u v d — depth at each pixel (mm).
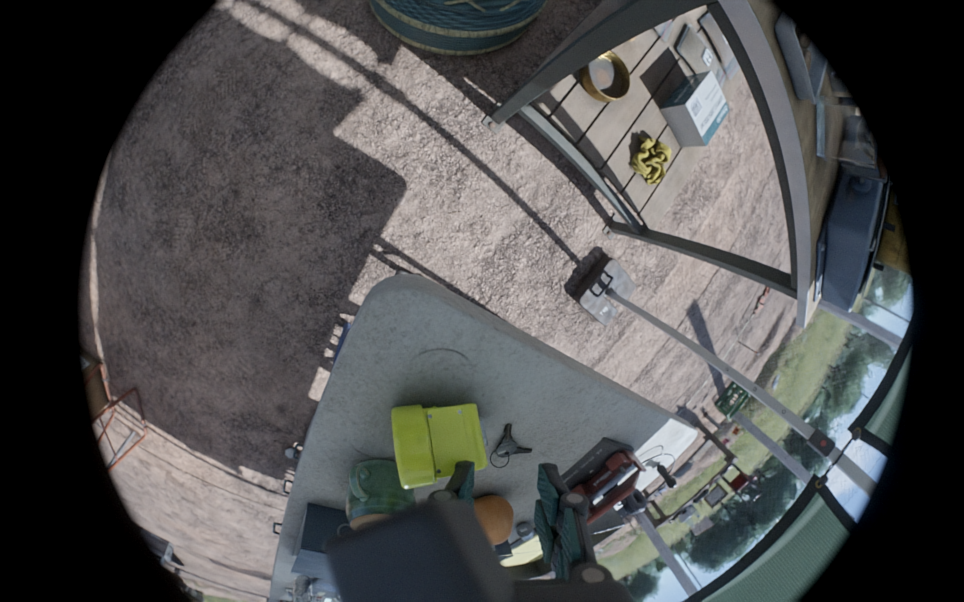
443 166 767
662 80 614
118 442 633
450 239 879
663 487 2435
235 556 1487
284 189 642
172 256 557
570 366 251
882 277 10744
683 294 1359
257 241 675
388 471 222
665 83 608
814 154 158
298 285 783
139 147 337
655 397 1768
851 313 1520
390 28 488
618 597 51
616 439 350
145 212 445
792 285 379
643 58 557
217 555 1434
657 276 1230
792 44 76
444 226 854
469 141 752
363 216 762
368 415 206
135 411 657
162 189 452
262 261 707
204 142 465
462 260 923
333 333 895
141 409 667
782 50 90
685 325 1497
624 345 1374
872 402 216
